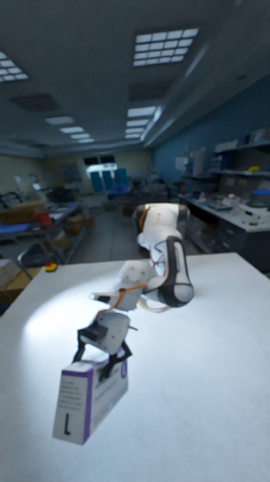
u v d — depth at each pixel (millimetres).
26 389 581
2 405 546
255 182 1990
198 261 1218
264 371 566
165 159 5985
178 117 3062
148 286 464
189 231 2943
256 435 439
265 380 544
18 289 1513
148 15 1306
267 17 1164
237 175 2085
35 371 632
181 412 492
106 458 427
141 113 3710
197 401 512
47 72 1904
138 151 8386
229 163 2226
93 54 1683
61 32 1383
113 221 4309
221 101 2415
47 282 1149
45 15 1222
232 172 1995
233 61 1536
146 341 700
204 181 3272
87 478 402
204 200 2218
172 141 4908
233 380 551
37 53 1593
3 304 1624
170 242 471
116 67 1938
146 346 681
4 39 1397
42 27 1319
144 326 767
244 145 1743
